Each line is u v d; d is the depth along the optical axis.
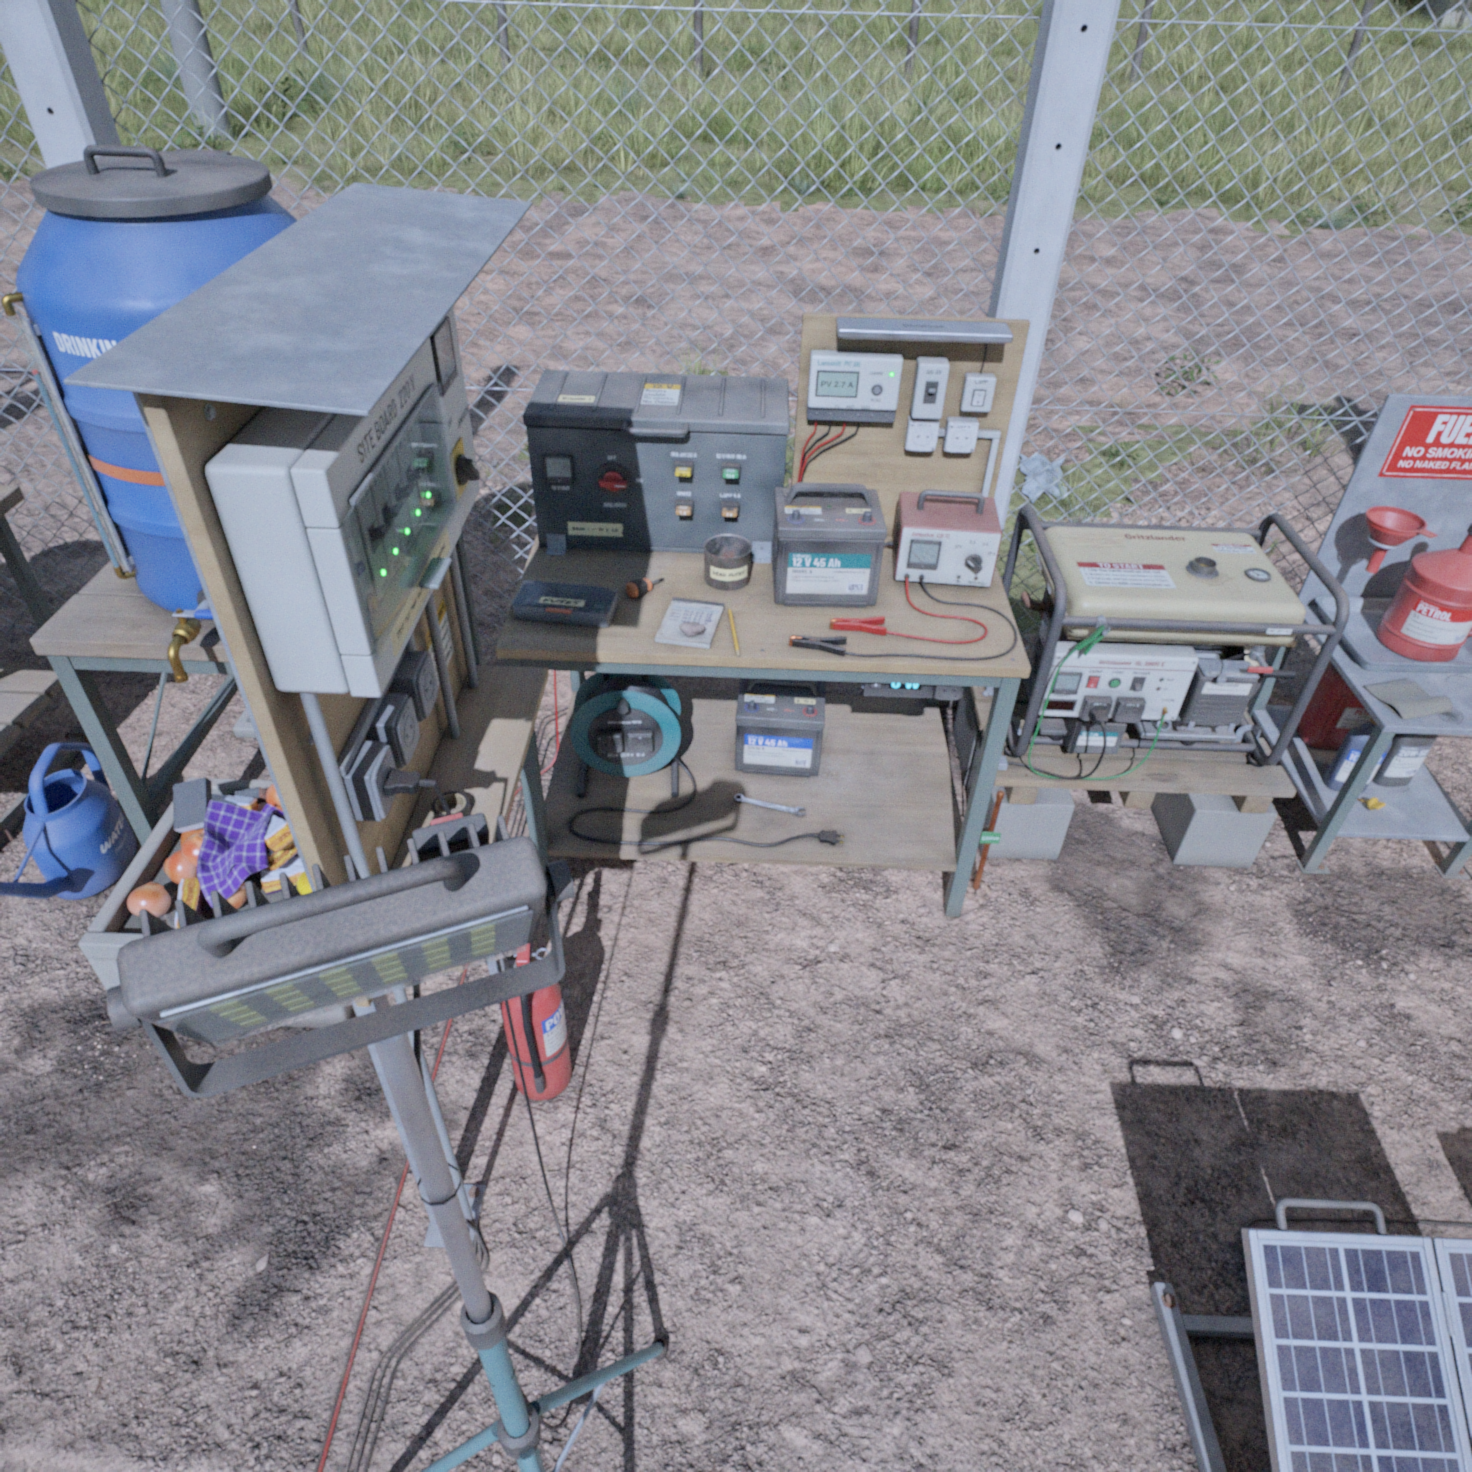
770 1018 2.119
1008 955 2.262
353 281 0.983
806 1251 1.756
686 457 2.034
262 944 0.531
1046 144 2.038
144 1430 1.532
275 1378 1.589
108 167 1.656
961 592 2.077
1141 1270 1.746
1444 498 2.371
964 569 2.055
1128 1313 1.692
